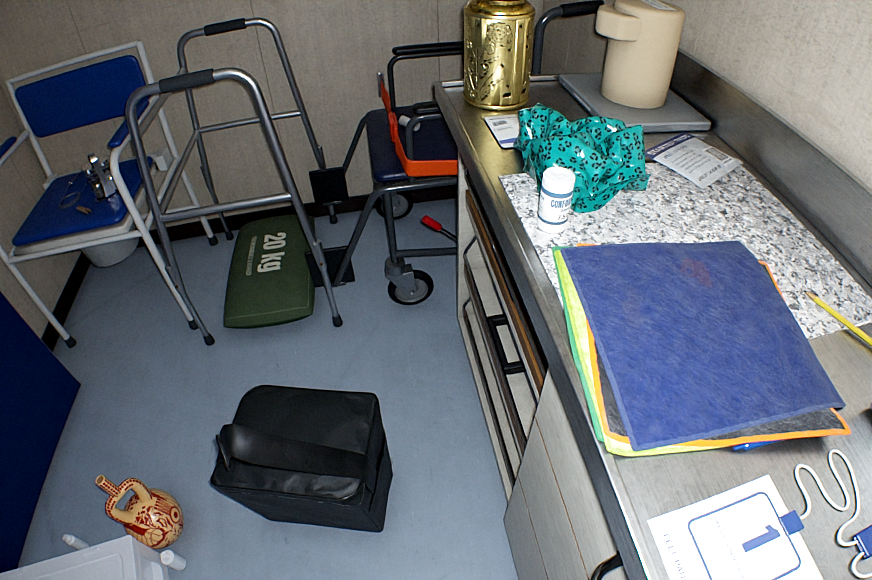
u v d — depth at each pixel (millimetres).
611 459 370
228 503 1125
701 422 392
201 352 1471
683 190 652
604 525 444
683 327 465
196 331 1534
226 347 1485
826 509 327
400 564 1026
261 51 1431
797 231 586
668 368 431
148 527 949
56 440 1203
